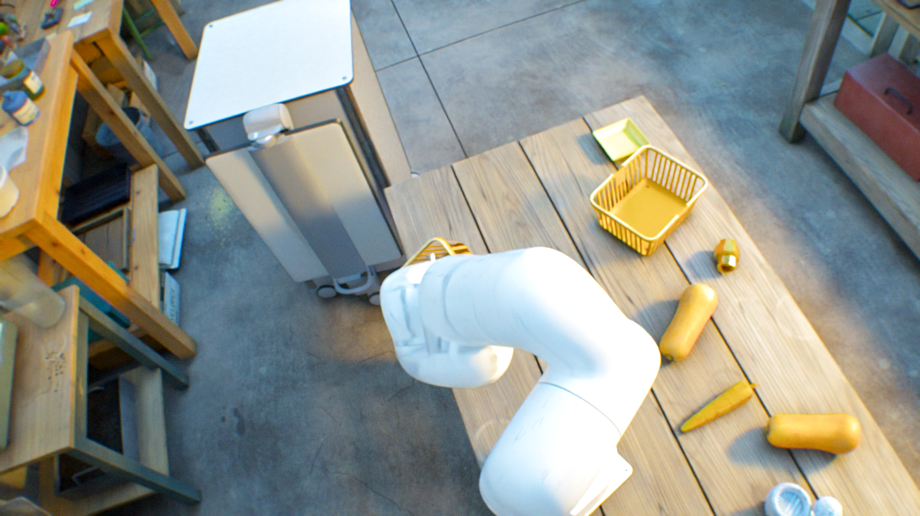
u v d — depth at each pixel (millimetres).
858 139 1876
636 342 474
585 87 2489
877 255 1871
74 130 2862
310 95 1400
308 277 1851
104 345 1930
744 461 849
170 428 1979
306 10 1594
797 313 953
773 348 930
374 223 1692
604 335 456
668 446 882
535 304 443
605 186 1153
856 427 790
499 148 1248
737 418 884
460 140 2443
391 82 2710
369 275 1880
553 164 1202
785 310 959
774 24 2527
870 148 1849
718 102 2332
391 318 645
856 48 2376
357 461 1819
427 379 610
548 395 465
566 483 437
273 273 2251
